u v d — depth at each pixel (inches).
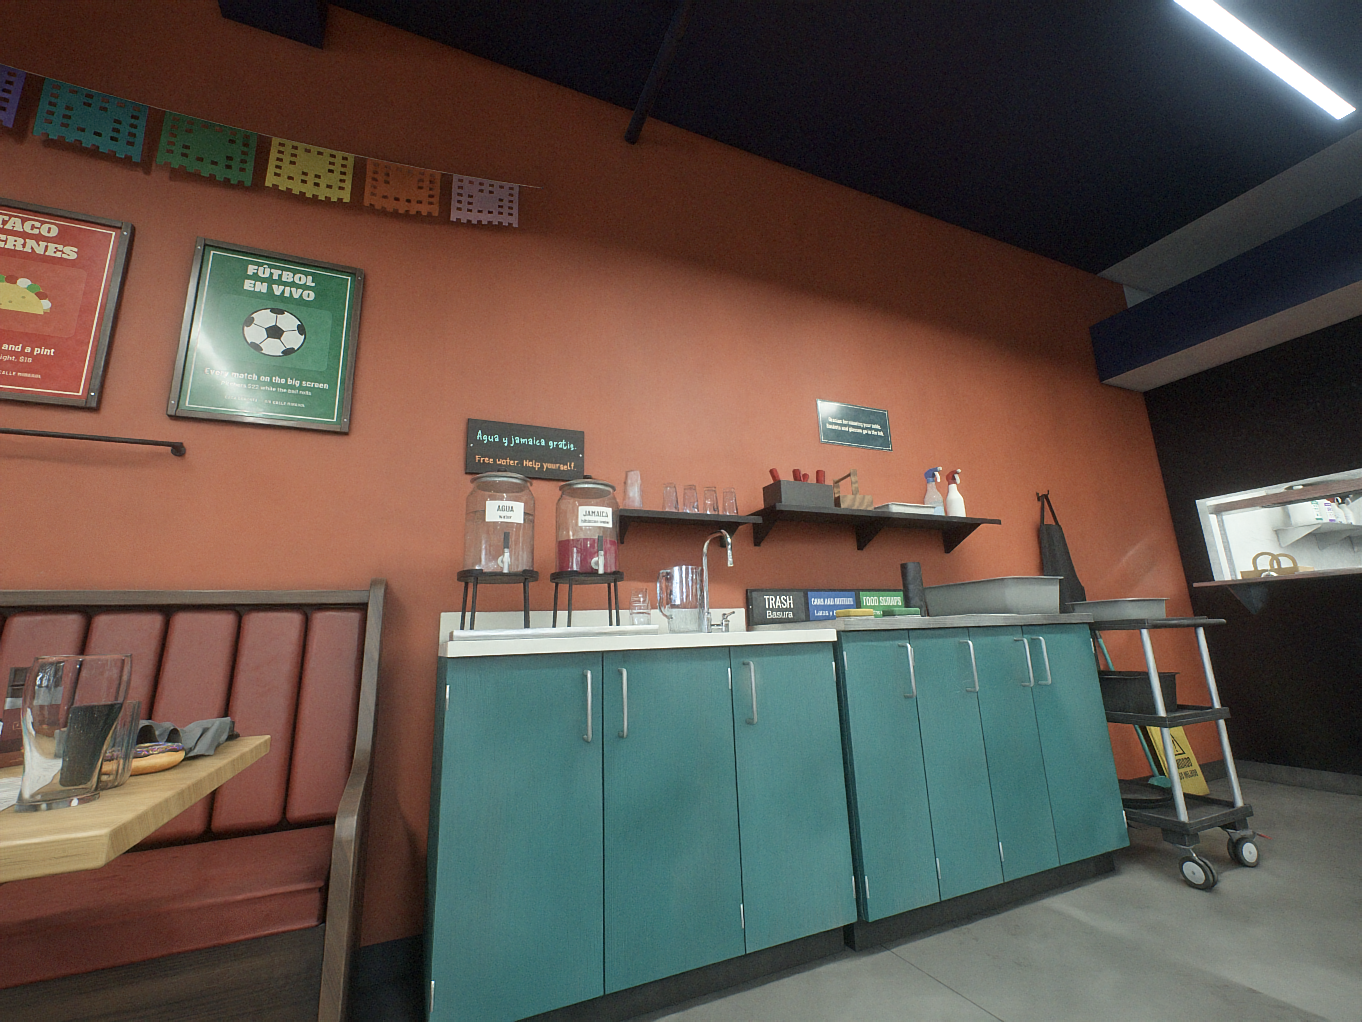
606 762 58.36
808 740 68.25
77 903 44.03
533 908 52.94
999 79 103.30
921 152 118.36
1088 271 160.21
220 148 74.78
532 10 89.21
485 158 92.25
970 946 67.37
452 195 86.32
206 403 69.43
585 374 91.15
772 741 66.33
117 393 66.49
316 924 45.95
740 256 109.71
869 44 96.30
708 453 97.25
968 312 134.60
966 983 60.34
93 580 62.13
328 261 79.09
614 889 56.09
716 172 111.89
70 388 64.52
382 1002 60.91
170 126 72.83
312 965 45.85
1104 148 119.11
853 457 110.29
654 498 91.35
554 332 90.55
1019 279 146.09
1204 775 132.89
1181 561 148.13
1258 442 135.79
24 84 69.31
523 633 58.00
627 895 56.45
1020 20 93.41
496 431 82.90
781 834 64.32
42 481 62.19
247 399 71.25
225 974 43.72
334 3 87.22
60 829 21.52
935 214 136.09
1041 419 137.09
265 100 80.33
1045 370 142.09
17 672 36.54
